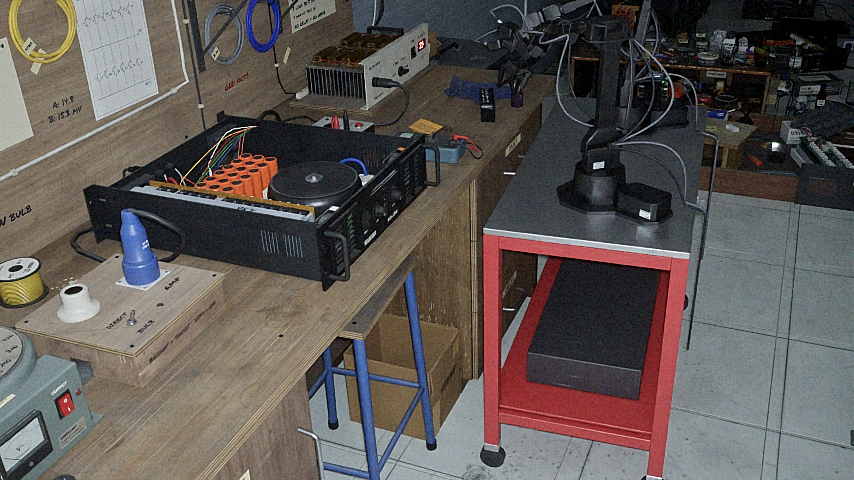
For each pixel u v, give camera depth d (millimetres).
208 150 2101
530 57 2338
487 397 2267
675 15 5393
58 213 1884
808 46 5537
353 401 2541
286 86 2666
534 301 2736
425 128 2395
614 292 2580
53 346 1450
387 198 1857
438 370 2421
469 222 2376
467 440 2492
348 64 2596
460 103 2594
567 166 2329
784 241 3466
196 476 1228
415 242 1881
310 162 1941
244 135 2059
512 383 2371
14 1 1672
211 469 1258
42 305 1506
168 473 1236
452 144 2185
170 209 1757
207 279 1565
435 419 2483
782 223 3602
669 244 1927
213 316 1579
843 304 3048
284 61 2631
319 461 1587
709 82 4855
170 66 2150
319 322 1568
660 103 2587
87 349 1419
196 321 1529
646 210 2007
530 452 2439
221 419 1337
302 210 1707
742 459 2384
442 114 2514
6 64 1694
